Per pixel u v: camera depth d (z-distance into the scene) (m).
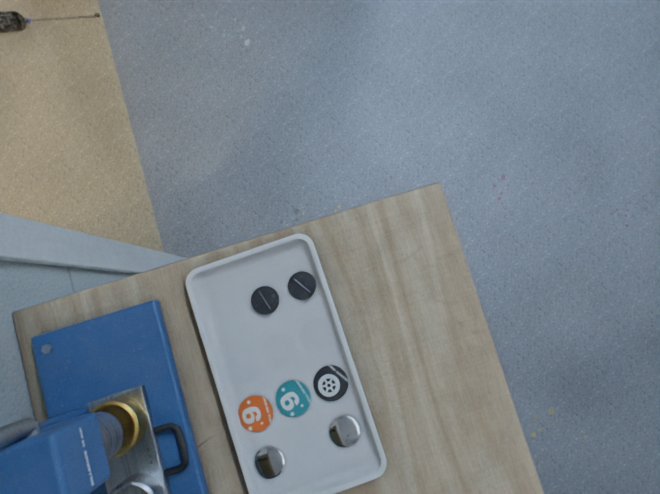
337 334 0.558
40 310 0.572
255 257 0.571
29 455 0.362
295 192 1.442
